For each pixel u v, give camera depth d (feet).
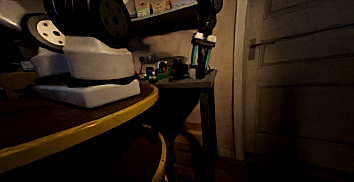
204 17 1.977
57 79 1.492
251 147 4.331
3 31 1.499
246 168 3.897
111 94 1.002
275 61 3.558
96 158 1.578
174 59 3.835
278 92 3.714
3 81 4.698
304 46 3.337
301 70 3.441
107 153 1.632
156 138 1.663
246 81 3.863
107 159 1.530
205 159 2.398
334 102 3.455
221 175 3.725
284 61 3.507
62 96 1.131
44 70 1.506
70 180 1.349
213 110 3.822
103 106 0.981
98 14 0.902
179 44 3.899
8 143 0.618
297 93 3.600
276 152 4.130
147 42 4.237
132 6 4.058
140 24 3.630
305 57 3.379
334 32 3.169
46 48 1.515
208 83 1.919
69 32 1.021
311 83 3.458
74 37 1.007
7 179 1.543
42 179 0.673
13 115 1.024
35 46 1.556
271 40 3.474
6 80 4.642
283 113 3.812
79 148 1.831
